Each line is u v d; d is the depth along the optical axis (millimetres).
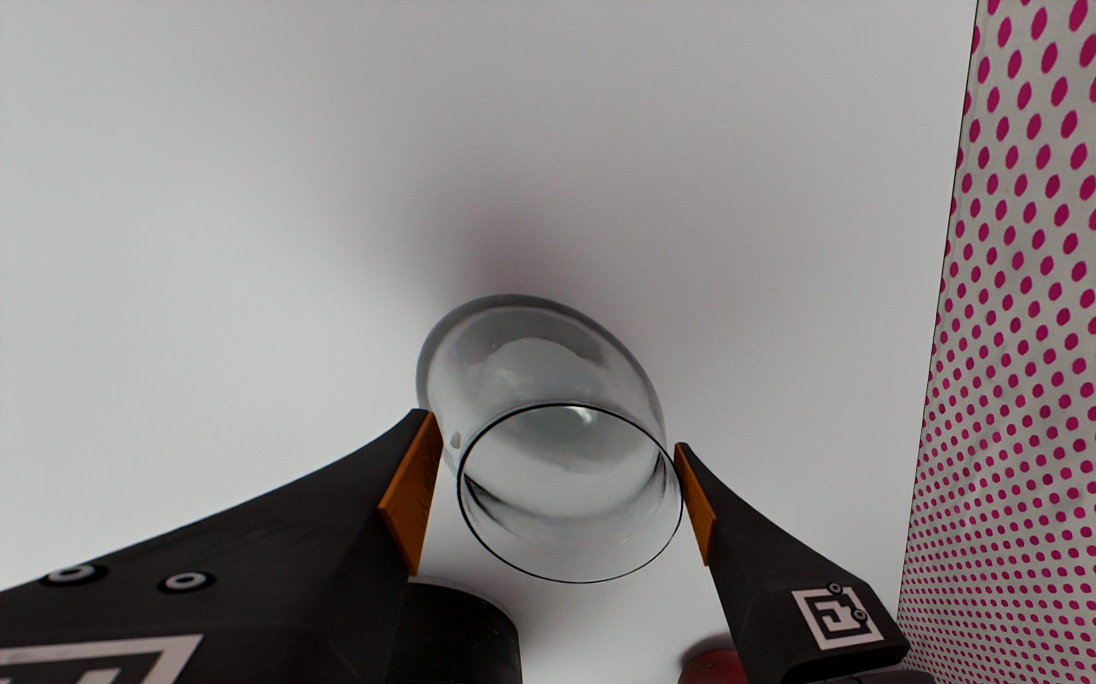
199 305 127
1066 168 176
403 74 120
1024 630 334
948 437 311
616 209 161
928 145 202
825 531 353
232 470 153
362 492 79
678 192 167
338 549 67
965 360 266
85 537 145
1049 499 257
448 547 208
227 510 66
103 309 119
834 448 298
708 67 149
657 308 188
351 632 66
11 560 140
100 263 115
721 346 213
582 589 265
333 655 60
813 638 87
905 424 319
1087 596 265
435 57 121
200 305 127
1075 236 184
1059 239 190
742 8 144
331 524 70
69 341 120
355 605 67
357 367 152
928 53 179
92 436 133
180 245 119
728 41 147
